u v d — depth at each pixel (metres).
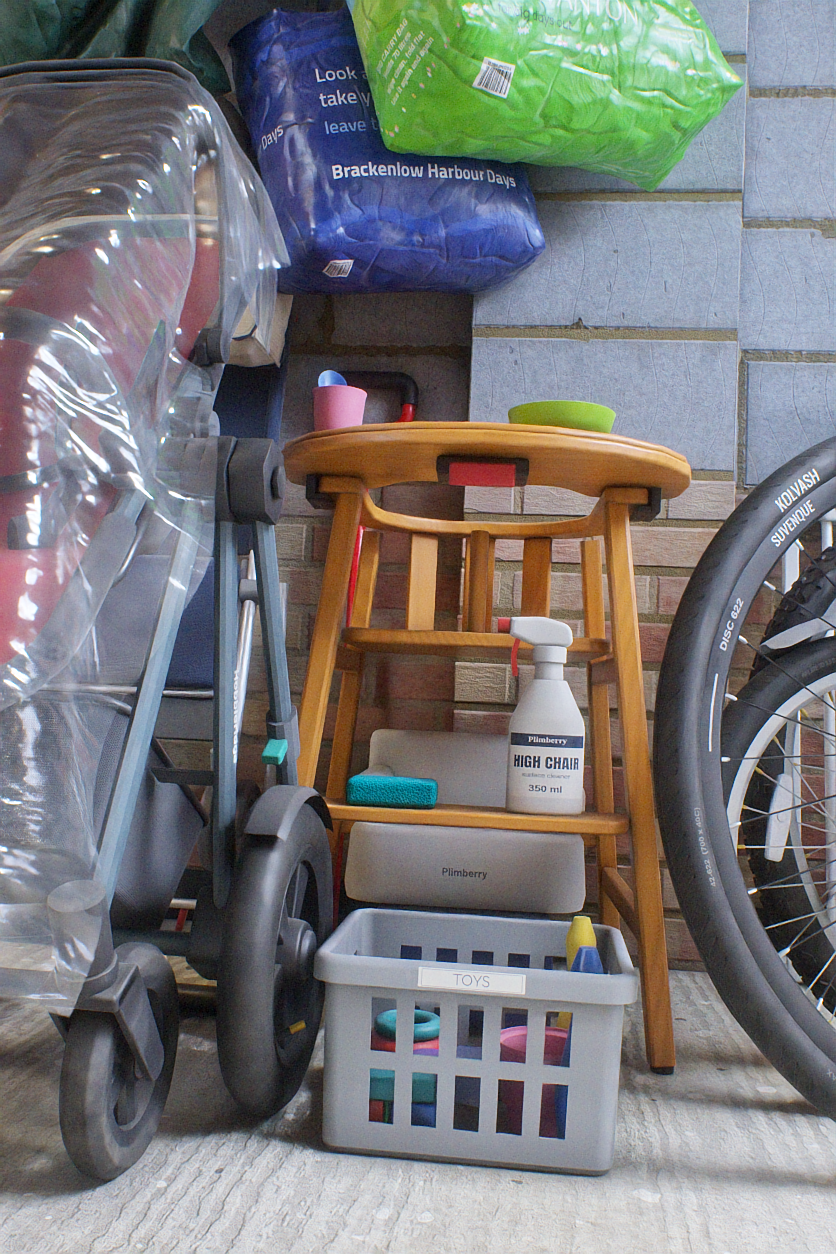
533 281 1.824
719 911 0.931
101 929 0.828
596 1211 0.892
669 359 1.792
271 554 1.069
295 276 1.628
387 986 0.966
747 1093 1.184
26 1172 0.911
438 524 1.671
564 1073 0.957
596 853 1.698
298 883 1.107
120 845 0.874
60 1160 0.937
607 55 1.493
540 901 1.361
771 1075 1.247
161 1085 0.978
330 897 1.195
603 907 1.689
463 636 1.358
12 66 1.221
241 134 1.700
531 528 1.657
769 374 1.876
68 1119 0.844
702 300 1.793
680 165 1.810
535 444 1.170
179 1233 0.823
